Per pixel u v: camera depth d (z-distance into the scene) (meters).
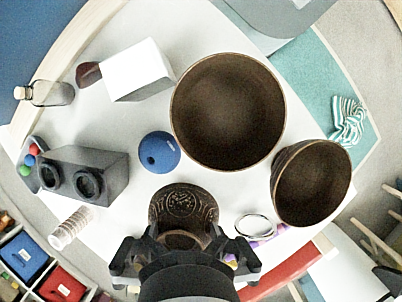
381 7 0.671
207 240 0.228
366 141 0.792
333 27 0.701
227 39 0.240
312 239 0.315
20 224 0.779
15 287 0.493
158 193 0.259
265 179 0.273
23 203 0.824
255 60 0.165
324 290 0.549
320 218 0.201
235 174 0.270
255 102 0.219
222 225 0.285
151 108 0.253
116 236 0.287
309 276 0.910
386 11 0.674
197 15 0.233
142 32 0.235
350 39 0.710
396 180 0.844
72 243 0.867
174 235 0.214
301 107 0.257
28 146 0.244
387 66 0.731
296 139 0.264
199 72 0.189
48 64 0.221
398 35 0.697
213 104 0.231
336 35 0.708
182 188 0.256
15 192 0.811
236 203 0.278
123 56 0.155
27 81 0.217
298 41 0.710
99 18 0.214
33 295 0.532
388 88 0.752
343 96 0.752
